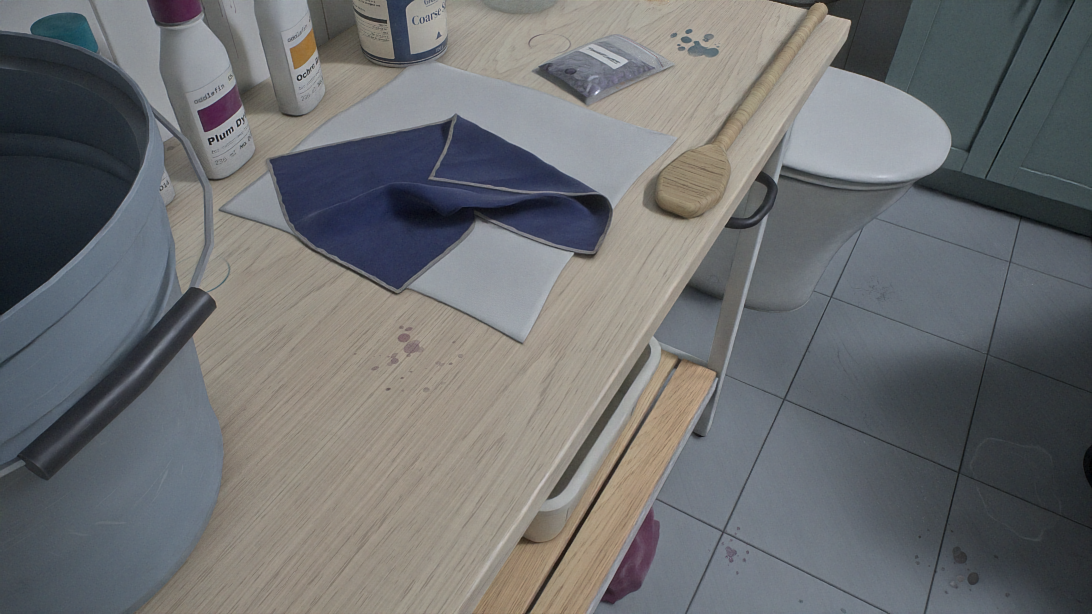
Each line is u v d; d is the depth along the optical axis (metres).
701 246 0.660
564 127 0.777
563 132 0.772
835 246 1.575
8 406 0.292
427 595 0.447
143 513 0.397
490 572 0.467
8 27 0.602
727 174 0.705
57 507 0.342
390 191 0.667
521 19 0.939
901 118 1.467
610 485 1.205
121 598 0.418
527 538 1.136
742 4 0.974
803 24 0.900
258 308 0.602
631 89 0.831
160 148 0.351
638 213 0.687
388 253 0.643
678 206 0.676
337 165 0.727
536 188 0.702
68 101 0.411
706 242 0.669
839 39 0.917
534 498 0.493
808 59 0.880
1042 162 1.841
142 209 0.320
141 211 0.319
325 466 0.505
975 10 1.716
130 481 0.376
